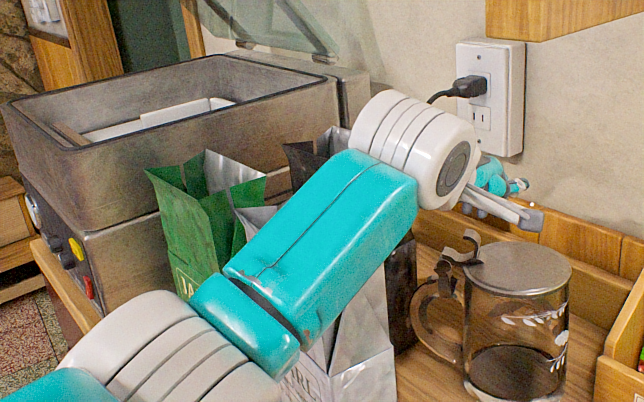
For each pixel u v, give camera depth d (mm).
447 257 566
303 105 774
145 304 269
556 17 382
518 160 727
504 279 529
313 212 333
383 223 335
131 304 266
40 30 2470
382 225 335
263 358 291
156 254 714
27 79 2717
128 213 680
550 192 705
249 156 750
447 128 349
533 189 723
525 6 381
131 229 688
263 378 274
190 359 258
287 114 764
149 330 260
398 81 853
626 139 609
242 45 1001
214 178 641
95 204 656
